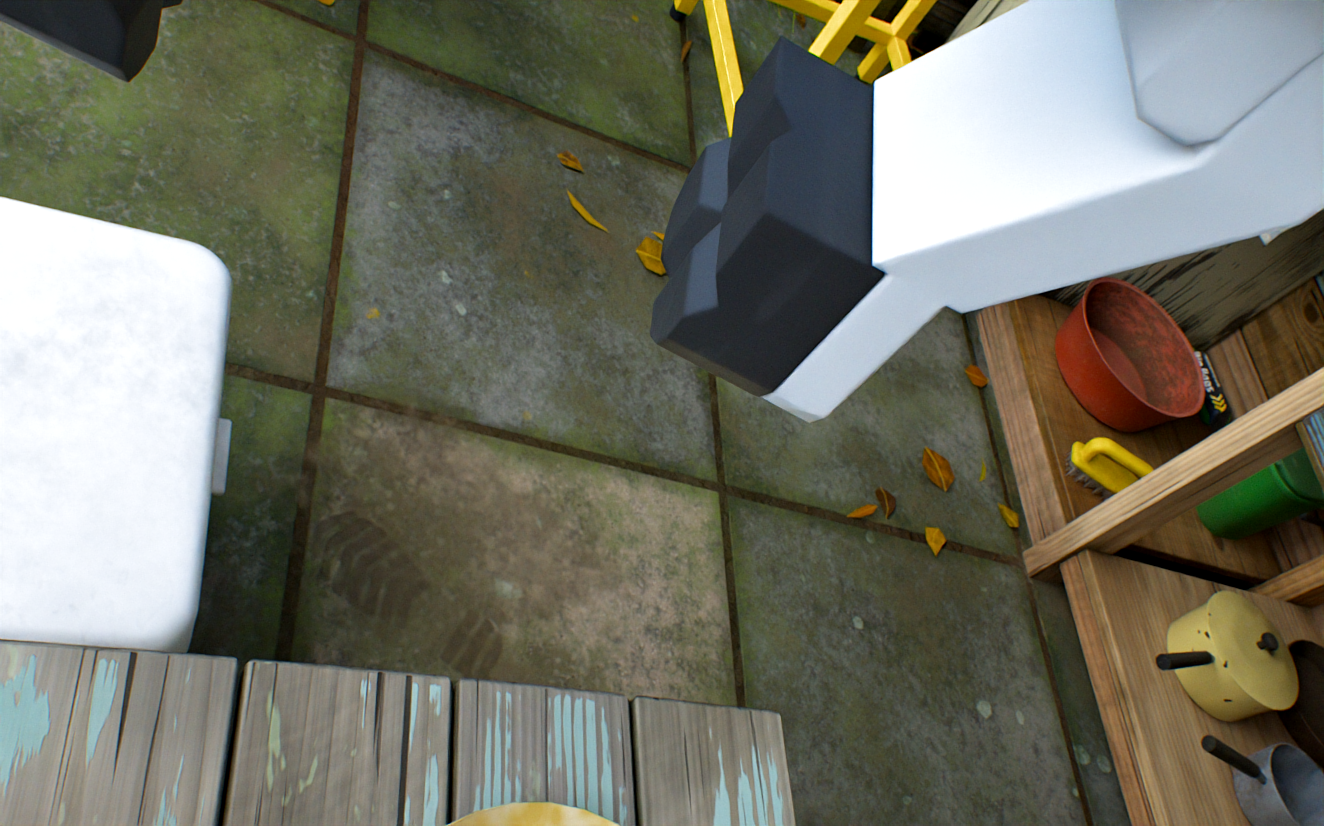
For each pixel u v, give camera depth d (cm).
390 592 132.8
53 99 143.7
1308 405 153.1
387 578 133.8
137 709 48.4
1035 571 189.0
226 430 100.5
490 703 55.9
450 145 173.1
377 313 151.4
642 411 166.1
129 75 7.3
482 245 166.4
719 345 8.1
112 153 143.9
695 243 8.7
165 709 48.9
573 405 160.2
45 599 83.6
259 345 140.6
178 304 99.7
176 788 47.7
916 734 161.9
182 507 91.3
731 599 157.5
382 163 164.6
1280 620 197.2
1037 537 194.1
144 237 101.3
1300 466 192.9
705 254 8.2
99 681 48.2
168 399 95.1
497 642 136.3
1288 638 195.7
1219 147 6.2
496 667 135.0
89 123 144.5
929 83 8.0
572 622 143.0
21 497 86.1
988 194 7.1
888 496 182.6
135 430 92.5
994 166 7.2
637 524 155.5
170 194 145.0
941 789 159.4
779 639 158.0
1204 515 203.6
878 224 7.5
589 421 160.2
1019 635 182.3
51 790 45.7
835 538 172.8
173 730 48.6
